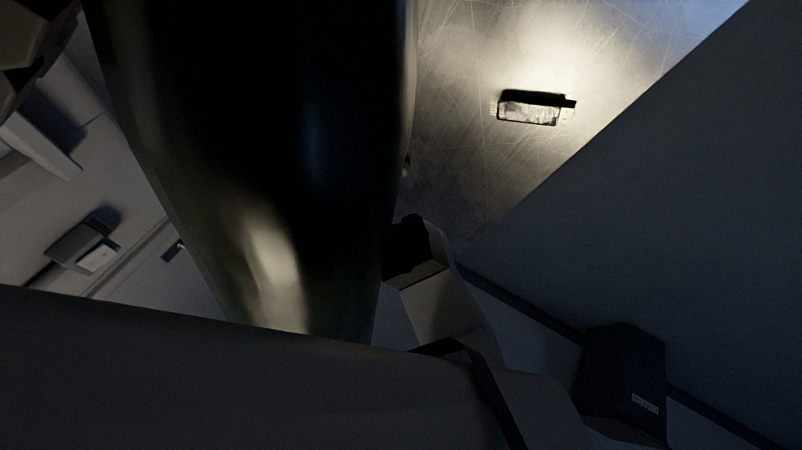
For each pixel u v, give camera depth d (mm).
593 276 1802
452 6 223
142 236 742
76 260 568
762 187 1052
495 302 2328
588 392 1971
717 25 173
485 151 311
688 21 177
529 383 74
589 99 231
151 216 734
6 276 516
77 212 568
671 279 1555
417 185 401
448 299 90
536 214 1618
